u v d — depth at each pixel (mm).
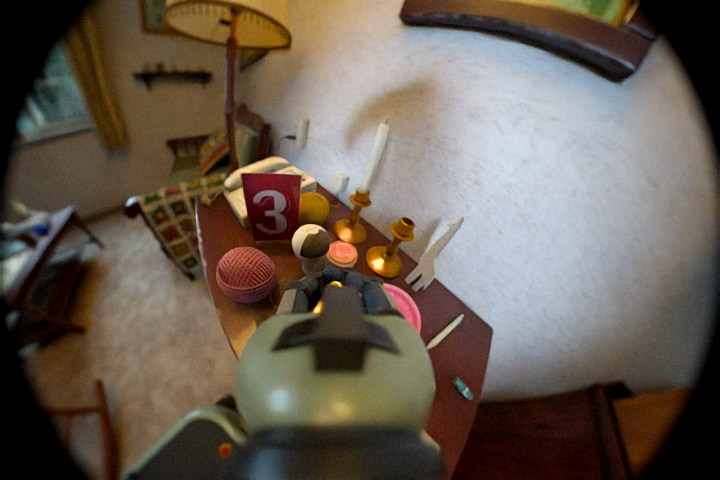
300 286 121
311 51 334
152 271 601
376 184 407
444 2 94
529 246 210
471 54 142
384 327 59
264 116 720
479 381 193
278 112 601
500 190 220
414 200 352
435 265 272
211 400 367
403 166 337
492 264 273
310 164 571
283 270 266
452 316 294
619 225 81
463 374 201
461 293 347
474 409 153
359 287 132
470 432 286
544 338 208
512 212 217
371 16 186
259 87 656
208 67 692
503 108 159
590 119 73
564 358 170
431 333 255
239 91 952
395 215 405
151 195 347
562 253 165
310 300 166
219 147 854
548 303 197
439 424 136
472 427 299
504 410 266
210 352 518
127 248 566
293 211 269
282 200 246
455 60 164
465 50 143
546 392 200
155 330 423
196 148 1136
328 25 251
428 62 193
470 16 91
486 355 236
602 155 78
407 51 201
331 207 459
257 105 747
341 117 388
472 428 295
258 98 708
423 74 212
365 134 365
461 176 261
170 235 487
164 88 529
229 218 307
